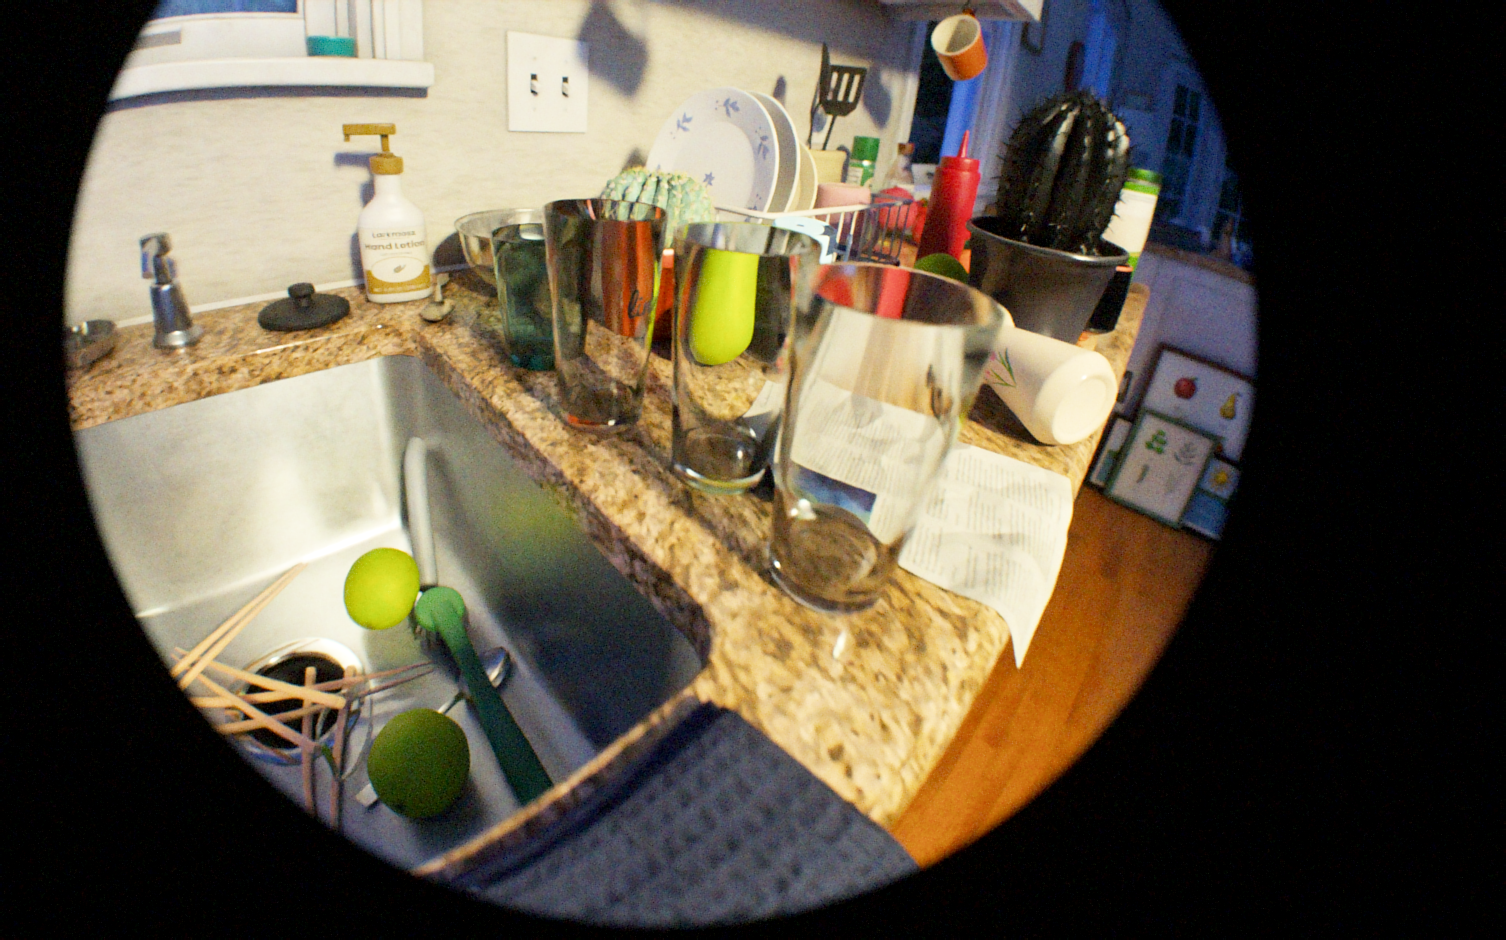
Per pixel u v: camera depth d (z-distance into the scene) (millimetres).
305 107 486
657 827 129
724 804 132
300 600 443
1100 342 563
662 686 277
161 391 365
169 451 382
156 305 385
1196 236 1474
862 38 1078
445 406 477
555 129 678
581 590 331
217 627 398
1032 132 415
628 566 266
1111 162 380
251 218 486
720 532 264
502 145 642
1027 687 1047
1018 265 436
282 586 410
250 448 428
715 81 842
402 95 546
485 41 584
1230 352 1436
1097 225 419
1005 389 368
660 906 107
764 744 149
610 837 127
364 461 505
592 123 717
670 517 271
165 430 376
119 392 342
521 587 414
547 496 344
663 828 128
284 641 402
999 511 285
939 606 224
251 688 359
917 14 1059
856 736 169
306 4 491
